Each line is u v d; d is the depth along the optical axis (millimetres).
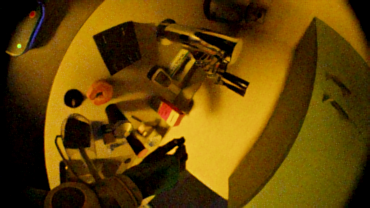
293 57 477
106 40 193
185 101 663
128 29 221
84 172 483
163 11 295
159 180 139
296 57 415
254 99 540
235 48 225
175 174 166
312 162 140
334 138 117
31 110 314
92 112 295
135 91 419
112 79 308
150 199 640
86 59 203
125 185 99
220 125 574
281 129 291
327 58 160
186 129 636
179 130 649
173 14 331
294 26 352
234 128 544
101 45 190
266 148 322
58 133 192
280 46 534
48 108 145
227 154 521
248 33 644
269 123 452
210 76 326
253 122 514
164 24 331
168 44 405
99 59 236
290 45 490
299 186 137
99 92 289
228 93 601
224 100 600
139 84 417
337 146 104
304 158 156
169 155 177
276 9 353
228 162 507
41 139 449
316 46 190
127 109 431
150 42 344
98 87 256
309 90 200
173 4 299
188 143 610
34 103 340
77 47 164
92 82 252
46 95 454
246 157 466
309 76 219
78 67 193
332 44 143
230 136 541
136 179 117
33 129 346
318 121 159
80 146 66
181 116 486
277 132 310
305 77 249
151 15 276
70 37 460
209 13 428
